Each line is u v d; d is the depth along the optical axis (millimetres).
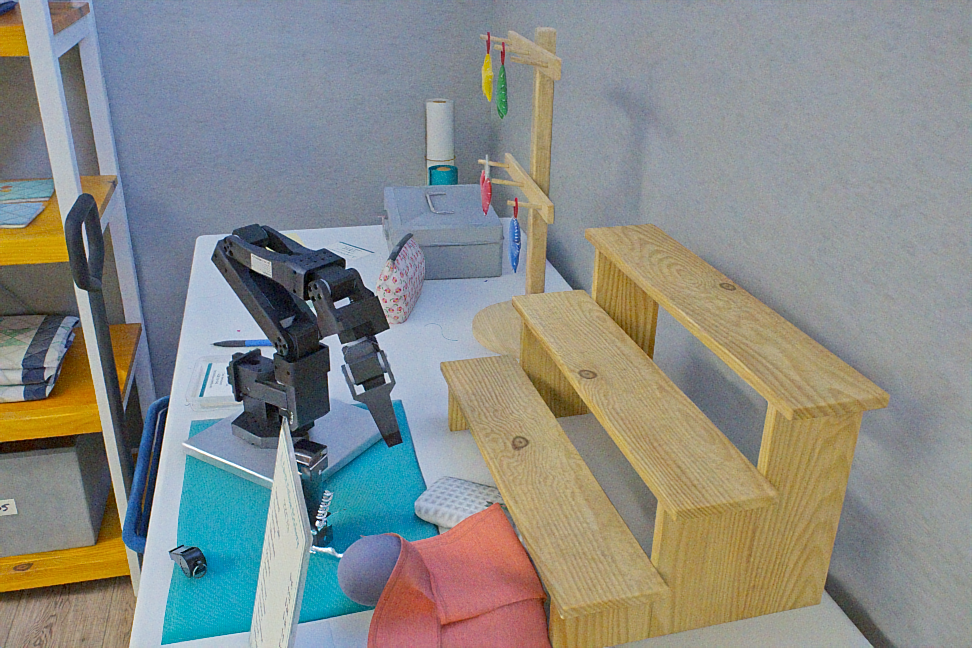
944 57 669
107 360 1313
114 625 1766
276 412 1001
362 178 2044
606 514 779
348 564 746
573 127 1501
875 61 745
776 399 671
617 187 1331
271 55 1888
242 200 2001
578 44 1443
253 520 881
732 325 782
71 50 1796
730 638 750
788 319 907
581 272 1524
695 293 847
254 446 977
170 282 2041
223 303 1367
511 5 1807
